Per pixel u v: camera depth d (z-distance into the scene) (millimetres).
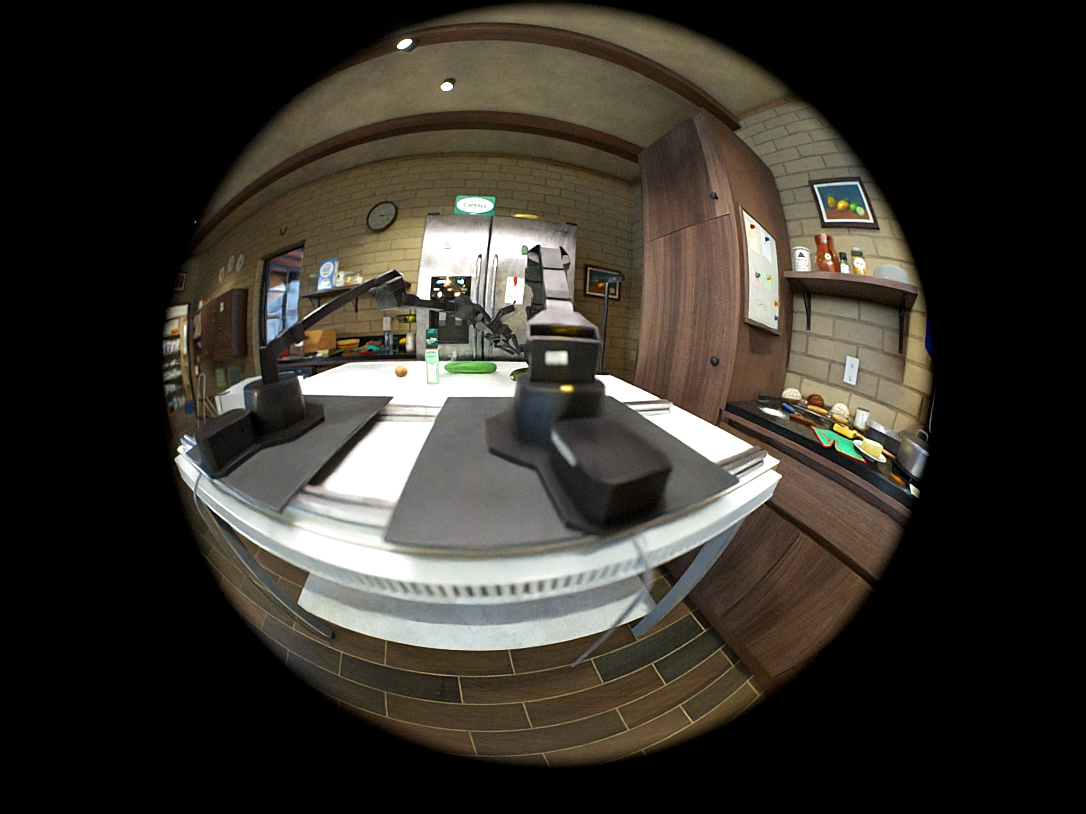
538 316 324
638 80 465
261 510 99
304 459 177
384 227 1418
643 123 909
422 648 391
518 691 288
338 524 141
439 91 552
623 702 209
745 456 283
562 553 179
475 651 444
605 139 1149
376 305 1623
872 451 152
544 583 156
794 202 468
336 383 615
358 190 1213
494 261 1130
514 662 420
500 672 366
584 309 2110
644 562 123
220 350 743
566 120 1026
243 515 71
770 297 606
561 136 1133
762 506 449
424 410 418
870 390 295
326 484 194
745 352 627
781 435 433
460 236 1093
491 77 518
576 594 605
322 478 201
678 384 882
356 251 1423
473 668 363
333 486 196
